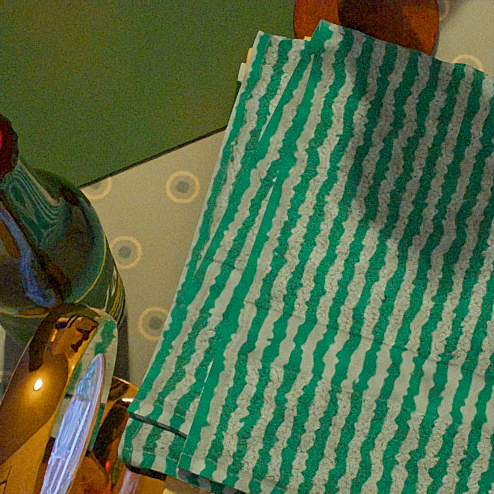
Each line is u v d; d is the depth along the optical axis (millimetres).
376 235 613
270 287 606
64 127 671
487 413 587
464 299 604
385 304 604
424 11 676
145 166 668
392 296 605
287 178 621
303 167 622
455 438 586
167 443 585
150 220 660
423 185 620
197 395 594
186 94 676
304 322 601
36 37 685
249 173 629
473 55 684
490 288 605
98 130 671
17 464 451
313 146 625
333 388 593
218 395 590
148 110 674
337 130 627
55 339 468
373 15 651
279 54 640
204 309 614
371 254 610
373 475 582
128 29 686
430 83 622
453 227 614
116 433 607
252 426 587
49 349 465
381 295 605
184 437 587
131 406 595
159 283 651
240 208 625
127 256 655
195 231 637
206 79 678
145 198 663
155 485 601
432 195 618
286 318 602
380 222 615
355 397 592
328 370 595
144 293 650
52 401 455
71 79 679
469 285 606
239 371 595
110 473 602
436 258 610
